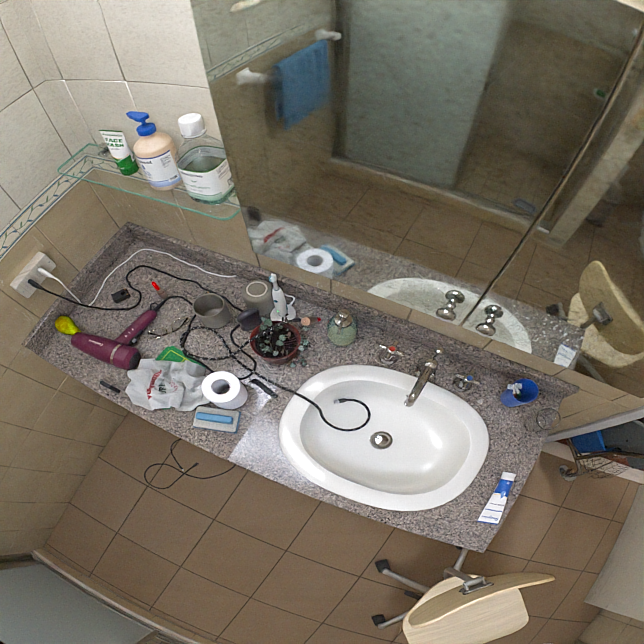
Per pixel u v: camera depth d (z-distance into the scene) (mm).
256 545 1644
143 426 1892
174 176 774
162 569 1564
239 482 1784
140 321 1184
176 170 766
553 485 1741
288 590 1538
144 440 1861
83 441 1643
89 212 1118
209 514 1708
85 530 1631
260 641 1392
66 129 855
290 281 1184
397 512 982
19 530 1344
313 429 1189
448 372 1152
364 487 1006
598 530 1606
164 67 576
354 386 1183
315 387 1125
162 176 757
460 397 1120
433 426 1200
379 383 1141
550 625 1361
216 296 1153
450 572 1101
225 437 1073
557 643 1290
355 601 1510
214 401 1013
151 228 1270
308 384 1129
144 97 673
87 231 1154
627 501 1664
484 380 1140
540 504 1701
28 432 1270
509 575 947
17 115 692
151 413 1099
